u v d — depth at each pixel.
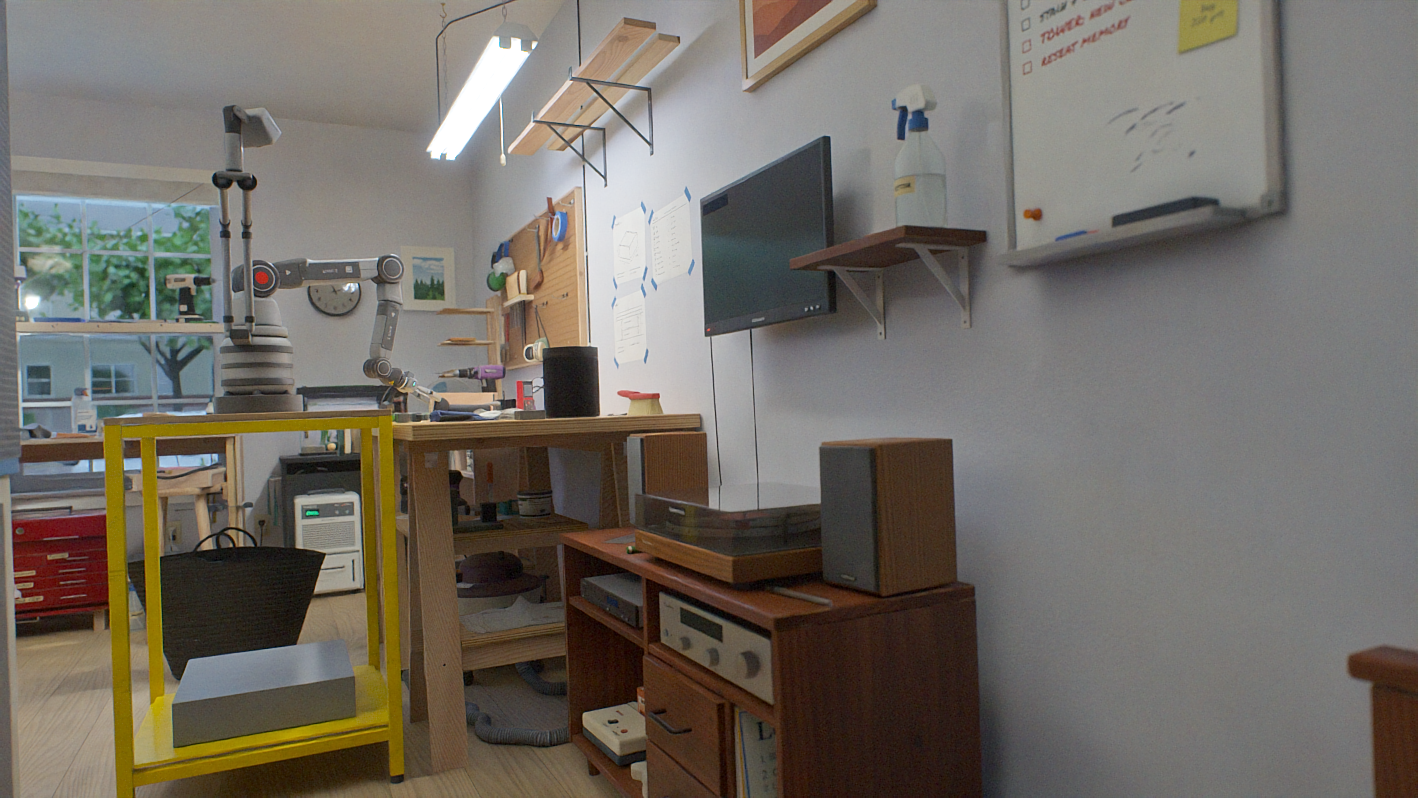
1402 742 0.847
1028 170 1.356
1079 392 1.295
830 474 1.421
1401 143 0.920
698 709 1.487
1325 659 1.002
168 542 4.344
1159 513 1.184
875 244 1.441
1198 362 1.128
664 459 2.154
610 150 3.002
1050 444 1.346
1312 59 0.995
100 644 3.603
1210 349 1.113
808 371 1.944
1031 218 1.354
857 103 1.754
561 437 2.517
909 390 1.639
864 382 1.762
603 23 3.025
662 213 2.626
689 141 2.447
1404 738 0.846
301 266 2.325
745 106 2.159
